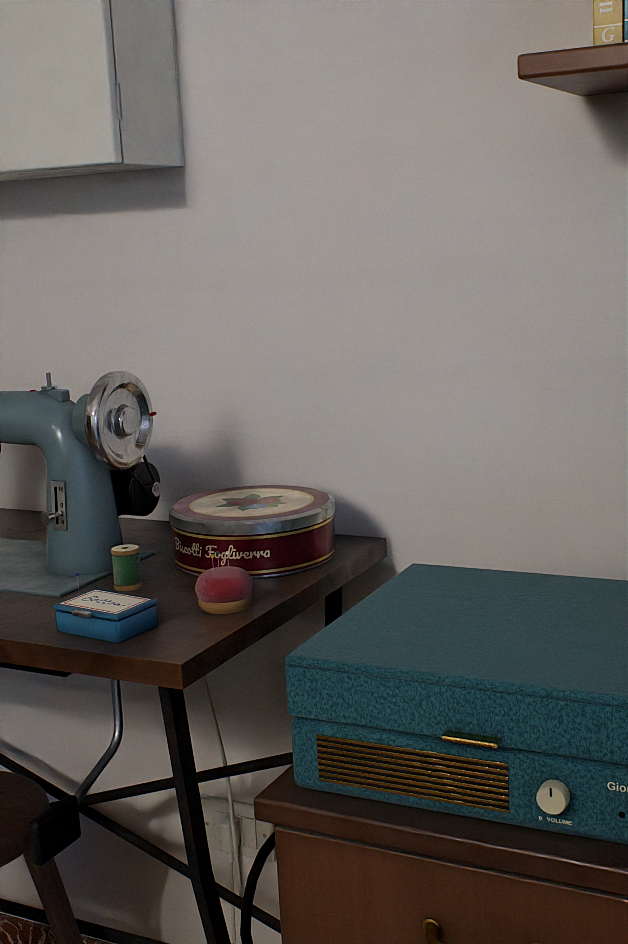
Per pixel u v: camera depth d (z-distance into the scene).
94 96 1.372
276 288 1.485
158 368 1.588
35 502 1.731
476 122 1.330
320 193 1.432
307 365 1.486
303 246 1.456
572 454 1.356
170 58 1.467
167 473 1.615
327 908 1.103
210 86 1.470
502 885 1.015
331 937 1.107
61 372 1.663
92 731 1.770
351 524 1.503
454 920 1.043
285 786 1.136
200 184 1.504
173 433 1.598
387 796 1.071
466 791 1.034
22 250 1.651
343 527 1.509
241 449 1.555
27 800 1.511
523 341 1.356
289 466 1.527
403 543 1.475
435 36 1.332
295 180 1.444
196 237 1.522
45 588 1.316
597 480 1.349
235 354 1.530
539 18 1.277
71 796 1.260
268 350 1.507
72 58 1.375
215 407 1.560
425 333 1.407
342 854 1.083
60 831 1.238
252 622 1.185
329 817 1.081
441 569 1.334
